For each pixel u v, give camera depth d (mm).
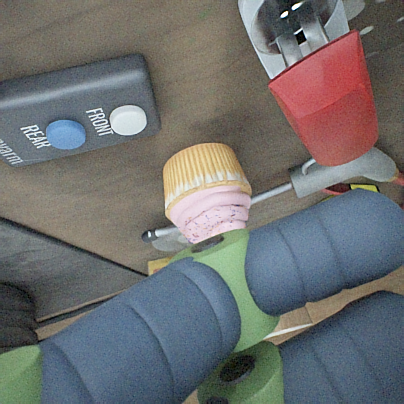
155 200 304
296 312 453
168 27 158
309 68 130
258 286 55
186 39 166
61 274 395
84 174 242
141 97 168
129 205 300
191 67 181
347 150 177
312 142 154
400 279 695
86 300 524
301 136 149
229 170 237
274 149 277
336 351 53
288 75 132
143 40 161
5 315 332
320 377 52
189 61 178
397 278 697
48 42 151
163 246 410
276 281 55
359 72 128
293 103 136
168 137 228
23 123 166
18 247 306
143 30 157
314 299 58
